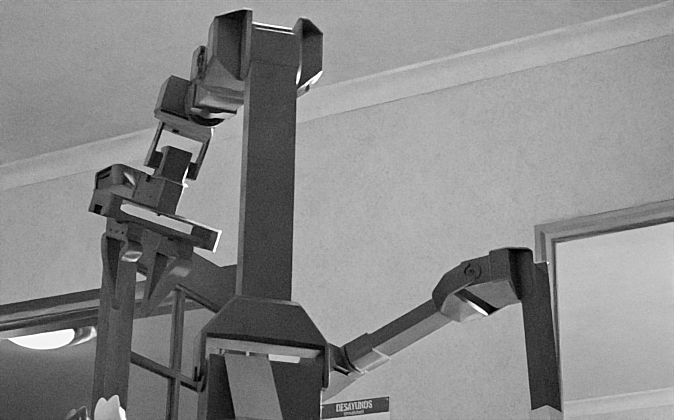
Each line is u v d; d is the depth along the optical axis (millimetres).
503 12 4472
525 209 4421
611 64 4460
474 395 4258
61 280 5343
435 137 4710
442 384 4331
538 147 4485
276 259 1191
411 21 4550
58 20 4660
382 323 4533
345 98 4951
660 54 4379
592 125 4411
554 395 1693
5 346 7794
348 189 4814
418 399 4354
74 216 5438
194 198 5158
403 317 1829
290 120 1251
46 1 4559
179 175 1615
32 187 5622
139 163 5369
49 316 5303
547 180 4420
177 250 1612
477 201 4526
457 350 4351
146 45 4774
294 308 1170
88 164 5492
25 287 5427
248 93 1259
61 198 5513
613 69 4449
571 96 4493
